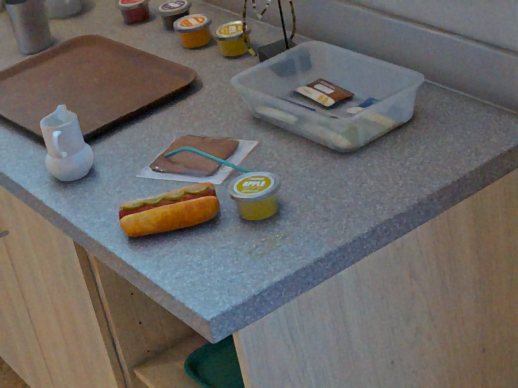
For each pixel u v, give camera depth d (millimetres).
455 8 1910
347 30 2163
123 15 2526
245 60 2250
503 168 1786
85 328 2159
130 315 2093
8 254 2390
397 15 2046
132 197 1863
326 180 1798
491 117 1877
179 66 2229
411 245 1720
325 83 2065
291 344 1641
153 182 1893
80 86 2280
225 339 2132
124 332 2097
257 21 2407
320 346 1676
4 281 2514
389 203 1707
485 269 1839
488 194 1785
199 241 1712
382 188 1747
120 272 1738
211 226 1742
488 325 1890
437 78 2004
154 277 1651
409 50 2035
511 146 1785
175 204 1728
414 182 1746
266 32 2353
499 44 1859
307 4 2234
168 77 2238
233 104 2090
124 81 2260
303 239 1666
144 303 2102
